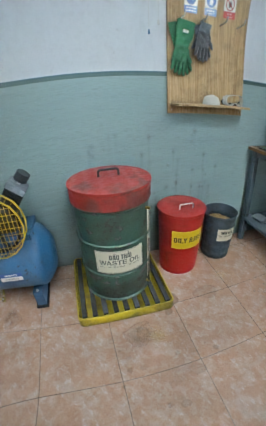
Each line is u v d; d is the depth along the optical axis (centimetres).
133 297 129.4
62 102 115.2
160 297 137.3
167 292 135.7
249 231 199.6
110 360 100.7
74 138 126.6
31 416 75.6
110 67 112.7
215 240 160.3
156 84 123.7
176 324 119.6
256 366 91.6
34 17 90.7
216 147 153.6
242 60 125.7
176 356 101.8
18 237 103.9
